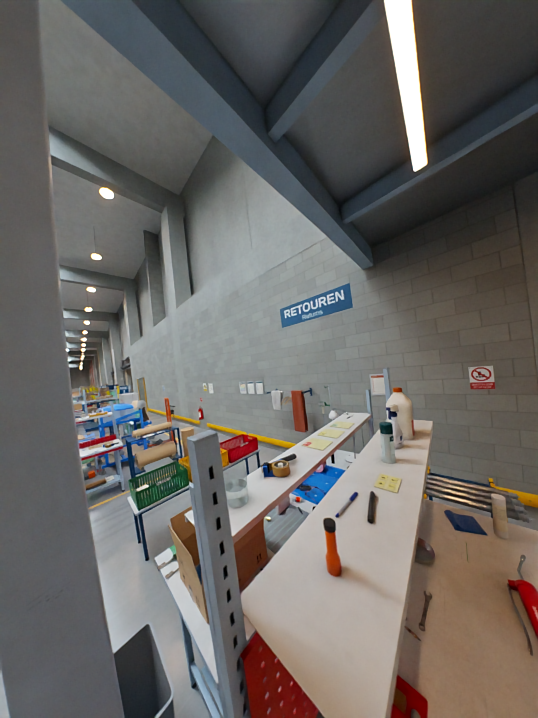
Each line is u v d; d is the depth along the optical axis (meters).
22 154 0.410
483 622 0.689
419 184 1.782
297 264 3.737
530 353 1.876
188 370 7.543
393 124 1.274
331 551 0.418
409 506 0.581
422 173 1.485
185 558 0.878
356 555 0.454
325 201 1.691
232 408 5.675
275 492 0.918
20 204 0.404
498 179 1.793
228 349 5.562
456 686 0.559
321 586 0.397
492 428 2.107
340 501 0.646
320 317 3.505
